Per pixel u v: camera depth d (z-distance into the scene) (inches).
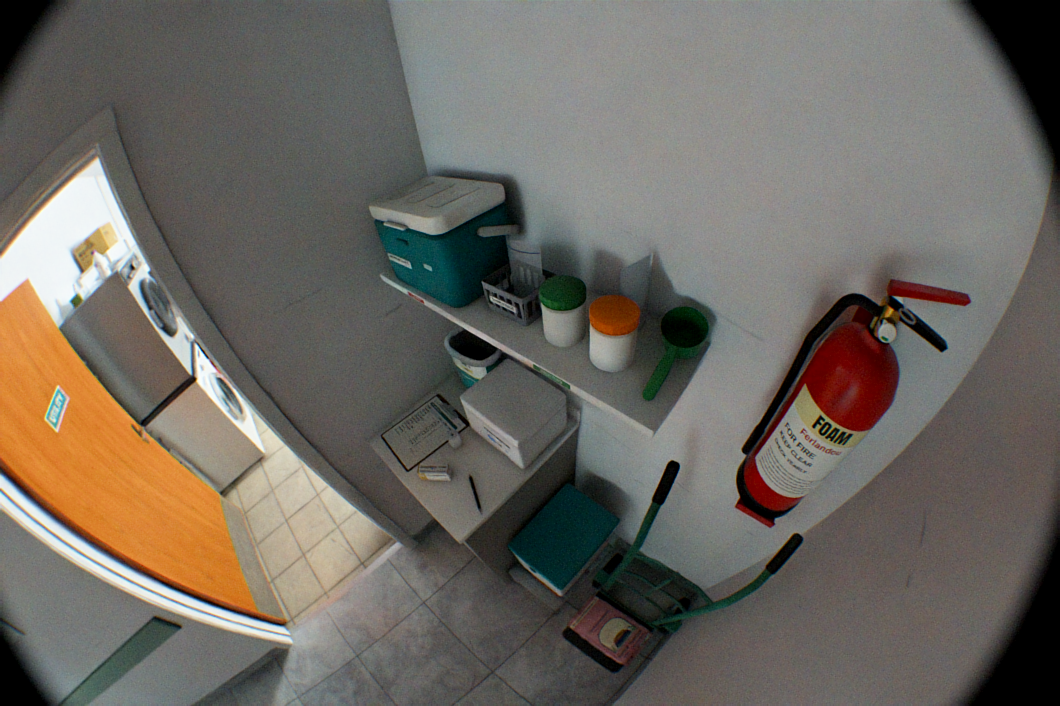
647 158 19.49
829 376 12.74
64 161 8.54
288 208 27.67
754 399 23.71
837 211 12.43
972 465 5.90
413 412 49.85
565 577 40.74
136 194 15.69
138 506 34.17
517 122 24.54
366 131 29.48
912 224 9.00
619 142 20.11
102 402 37.03
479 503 38.70
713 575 43.64
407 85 29.51
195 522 49.61
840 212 12.31
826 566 16.89
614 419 39.81
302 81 22.24
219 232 23.54
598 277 29.18
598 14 14.47
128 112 11.82
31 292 20.16
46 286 29.08
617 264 26.86
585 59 17.37
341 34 21.86
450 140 31.01
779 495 18.06
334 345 37.99
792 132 11.97
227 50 15.58
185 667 29.20
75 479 21.32
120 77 9.39
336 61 23.27
